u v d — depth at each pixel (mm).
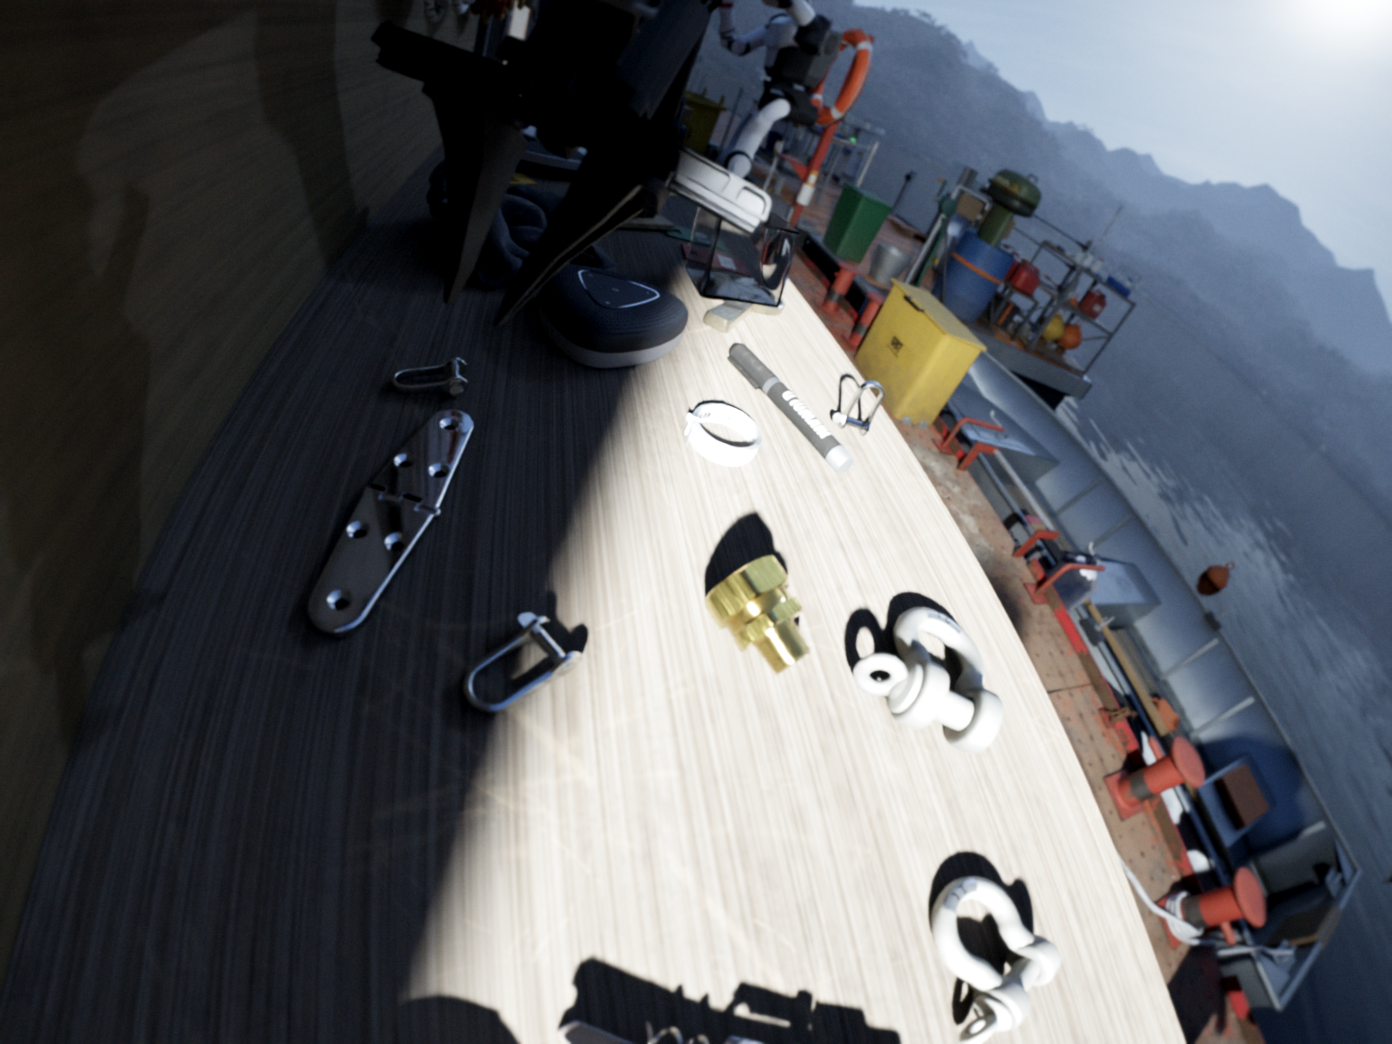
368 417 280
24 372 104
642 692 221
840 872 188
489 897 153
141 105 122
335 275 373
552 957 146
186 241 178
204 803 140
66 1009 83
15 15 65
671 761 204
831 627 273
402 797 166
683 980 150
